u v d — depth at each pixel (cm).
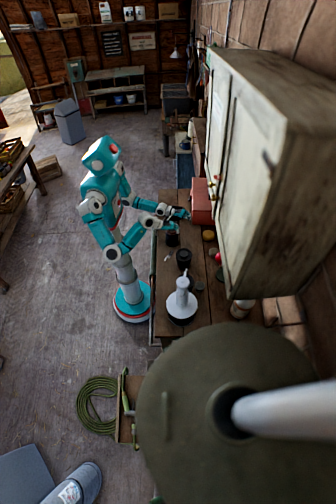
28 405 160.2
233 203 76.9
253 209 55.2
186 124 291.6
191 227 156.0
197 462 40.3
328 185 42.9
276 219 51.7
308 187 43.8
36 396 165.1
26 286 232.1
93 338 199.0
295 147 36.8
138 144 392.7
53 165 329.9
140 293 197.3
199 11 250.8
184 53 400.1
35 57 390.7
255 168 53.4
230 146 74.8
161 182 324.2
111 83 441.7
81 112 492.7
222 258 94.6
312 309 71.2
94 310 215.6
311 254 62.8
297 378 49.8
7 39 362.2
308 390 27.6
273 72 54.1
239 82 54.1
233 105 63.2
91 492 116.0
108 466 135.9
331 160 38.0
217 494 37.4
